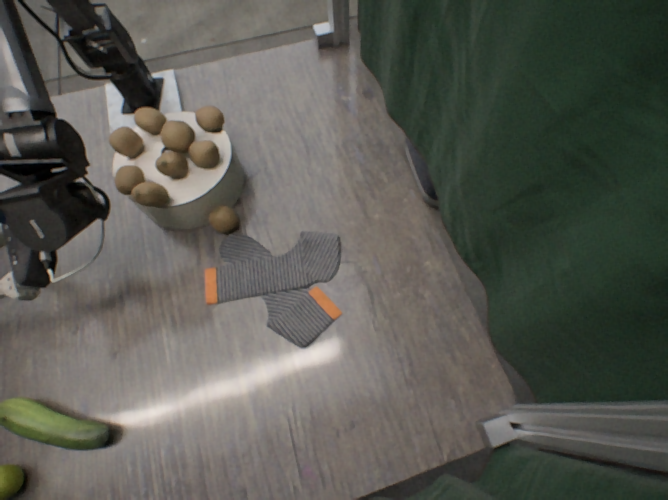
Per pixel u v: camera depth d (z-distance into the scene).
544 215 0.429
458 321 0.617
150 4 2.084
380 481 0.527
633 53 0.268
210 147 0.595
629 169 0.308
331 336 0.605
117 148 0.604
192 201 0.608
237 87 0.814
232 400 0.566
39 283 0.476
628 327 0.336
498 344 0.584
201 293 0.632
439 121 0.624
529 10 0.343
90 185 0.473
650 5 0.246
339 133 0.767
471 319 0.618
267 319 0.615
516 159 0.427
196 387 0.573
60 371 0.581
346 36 0.854
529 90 0.370
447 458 0.539
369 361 0.591
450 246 1.520
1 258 0.653
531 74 0.360
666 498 0.252
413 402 0.568
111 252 0.660
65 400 0.564
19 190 0.388
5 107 0.403
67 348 0.594
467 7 0.455
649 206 0.286
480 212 0.543
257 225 0.683
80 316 0.615
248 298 0.629
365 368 0.586
